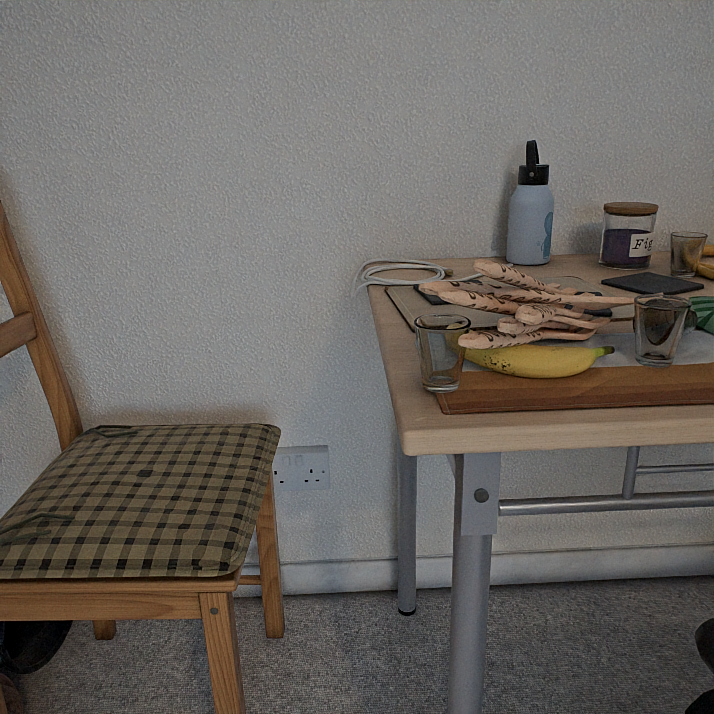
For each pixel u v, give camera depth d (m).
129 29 1.019
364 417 1.278
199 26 1.022
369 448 1.303
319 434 1.287
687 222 1.165
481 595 0.623
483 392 0.575
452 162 1.111
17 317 1.022
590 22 1.042
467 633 0.639
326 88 1.061
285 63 1.045
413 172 1.114
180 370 1.227
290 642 1.277
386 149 1.099
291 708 1.133
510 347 0.596
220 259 1.155
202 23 1.020
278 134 1.084
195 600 0.807
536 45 1.051
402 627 1.307
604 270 1.023
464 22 1.035
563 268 1.044
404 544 1.272
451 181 1.122
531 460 1.328
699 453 1.338
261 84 1.055
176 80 1.048
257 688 1.175
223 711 0.865
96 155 1.084
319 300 1.189
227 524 0.853
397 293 0.904
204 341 1.208
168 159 1.091
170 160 1.091
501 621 1.316
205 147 1.086
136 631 1.316
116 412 1.253
